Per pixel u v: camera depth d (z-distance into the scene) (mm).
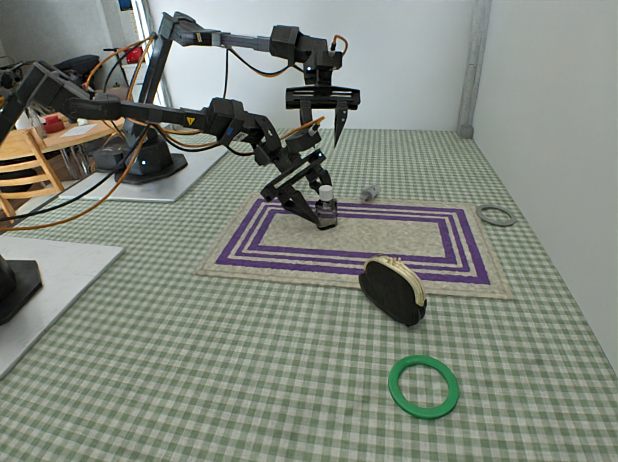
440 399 360
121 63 4310
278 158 627
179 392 382
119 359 423
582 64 459
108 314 492
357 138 1111
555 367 379
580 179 468
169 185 851
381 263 443
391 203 726
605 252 403
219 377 398
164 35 690
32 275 549
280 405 366
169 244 643
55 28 4287
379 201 735
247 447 328
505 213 678
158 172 906
